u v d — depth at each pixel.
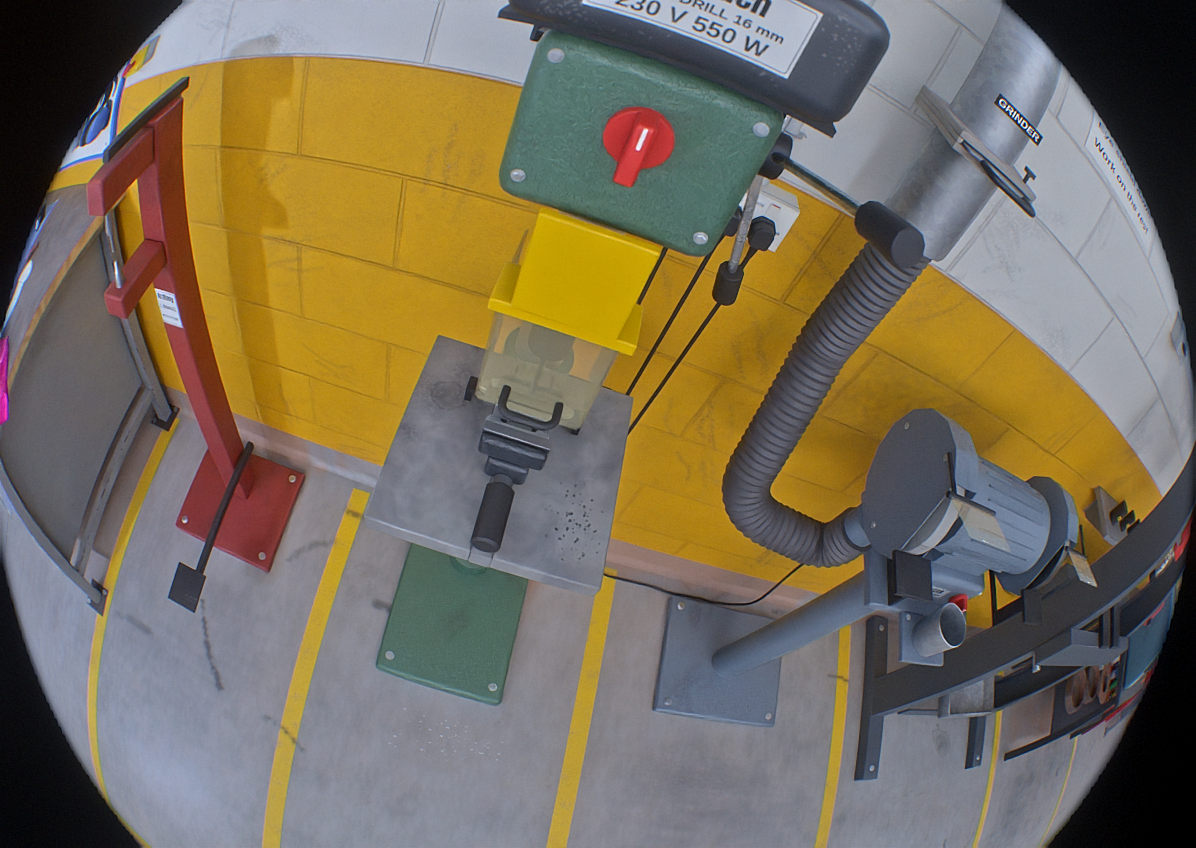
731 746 1.512
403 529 0.653
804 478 1.261
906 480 0.790
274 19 0.537
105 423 1.117
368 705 1.305
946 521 0.702
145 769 0.912
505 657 1.429
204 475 1.417
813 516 1.380
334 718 1.256
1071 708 1.496
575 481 0.749
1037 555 0.769
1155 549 0.653
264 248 0.949
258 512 1.430
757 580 1.715
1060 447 0.987
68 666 0.912
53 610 0.971
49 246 0.623
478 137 0.738
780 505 0.966
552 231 0.365
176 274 0.758
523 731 1.392
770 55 0.238
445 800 1.235
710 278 0.885
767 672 1.629
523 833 1.242
